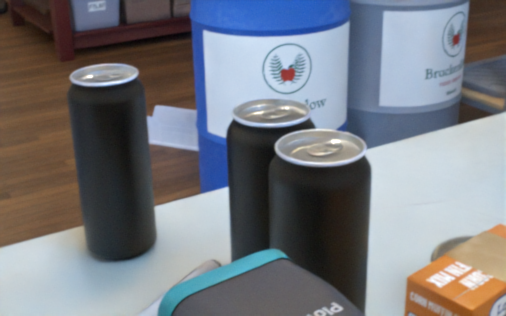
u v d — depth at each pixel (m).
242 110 0.544
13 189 2.844
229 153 0.530
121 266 0.662
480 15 5.402
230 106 2.404
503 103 2.965
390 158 0.869
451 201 0.763
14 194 2.803
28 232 2.524
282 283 0.311
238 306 0.296
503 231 0.418
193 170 2.968
